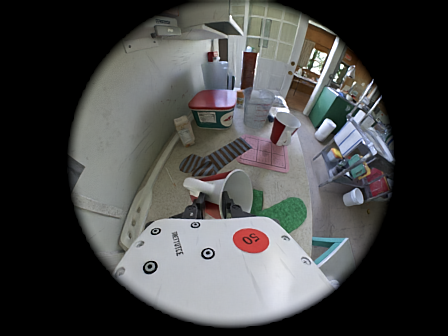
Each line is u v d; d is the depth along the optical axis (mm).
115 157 165
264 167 296
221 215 114
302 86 3240
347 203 916
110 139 144
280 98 580
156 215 211
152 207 221
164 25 85
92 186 107
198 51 344
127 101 160
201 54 377
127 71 125
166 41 174
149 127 259
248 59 433
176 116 380
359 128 545
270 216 218
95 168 115
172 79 283
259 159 312
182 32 146
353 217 830
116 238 149
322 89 1522
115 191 168
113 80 105
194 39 267
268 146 343
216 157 312
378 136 489
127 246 145
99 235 102
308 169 1287
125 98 152
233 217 82
